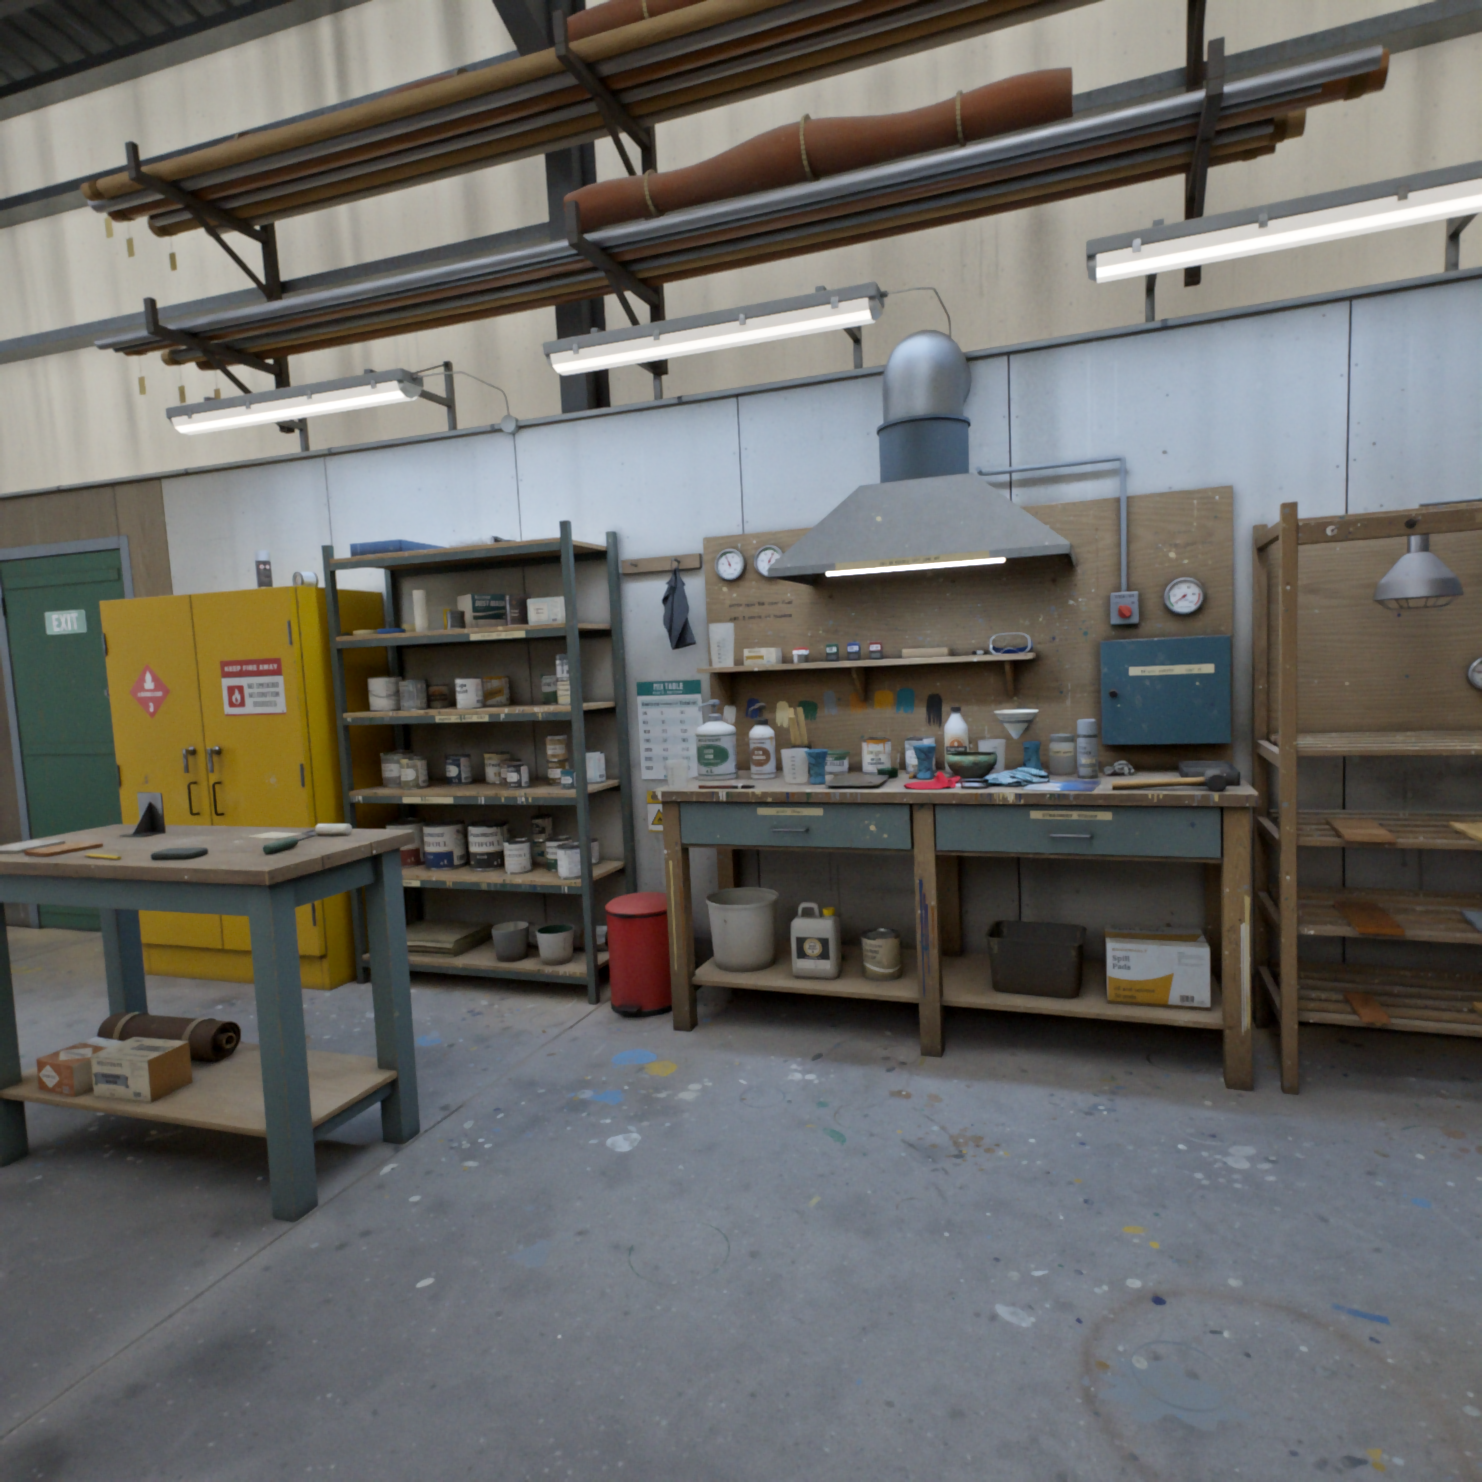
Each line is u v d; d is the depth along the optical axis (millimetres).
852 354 3865
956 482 3104
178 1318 2069
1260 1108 2752
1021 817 2998
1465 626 3026
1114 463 3352
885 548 3110
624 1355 1881
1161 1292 1997
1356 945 3238
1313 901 3052
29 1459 1726
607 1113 2885
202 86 4848
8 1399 1872
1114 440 3345
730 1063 3199
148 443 5206
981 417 3490
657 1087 3045
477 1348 1922
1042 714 3489
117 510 5011
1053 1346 1856
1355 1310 1929
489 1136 2781
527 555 4068
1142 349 3290
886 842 3156
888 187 3115
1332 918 2862
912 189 3149
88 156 5136
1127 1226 2222
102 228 5148
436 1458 1665
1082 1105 2804
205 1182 2616
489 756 4188
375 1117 2939
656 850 4118
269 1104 2393
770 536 3782
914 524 3103
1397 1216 2231
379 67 4482
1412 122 3179
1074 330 3580
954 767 3308
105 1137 2913
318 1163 2681
